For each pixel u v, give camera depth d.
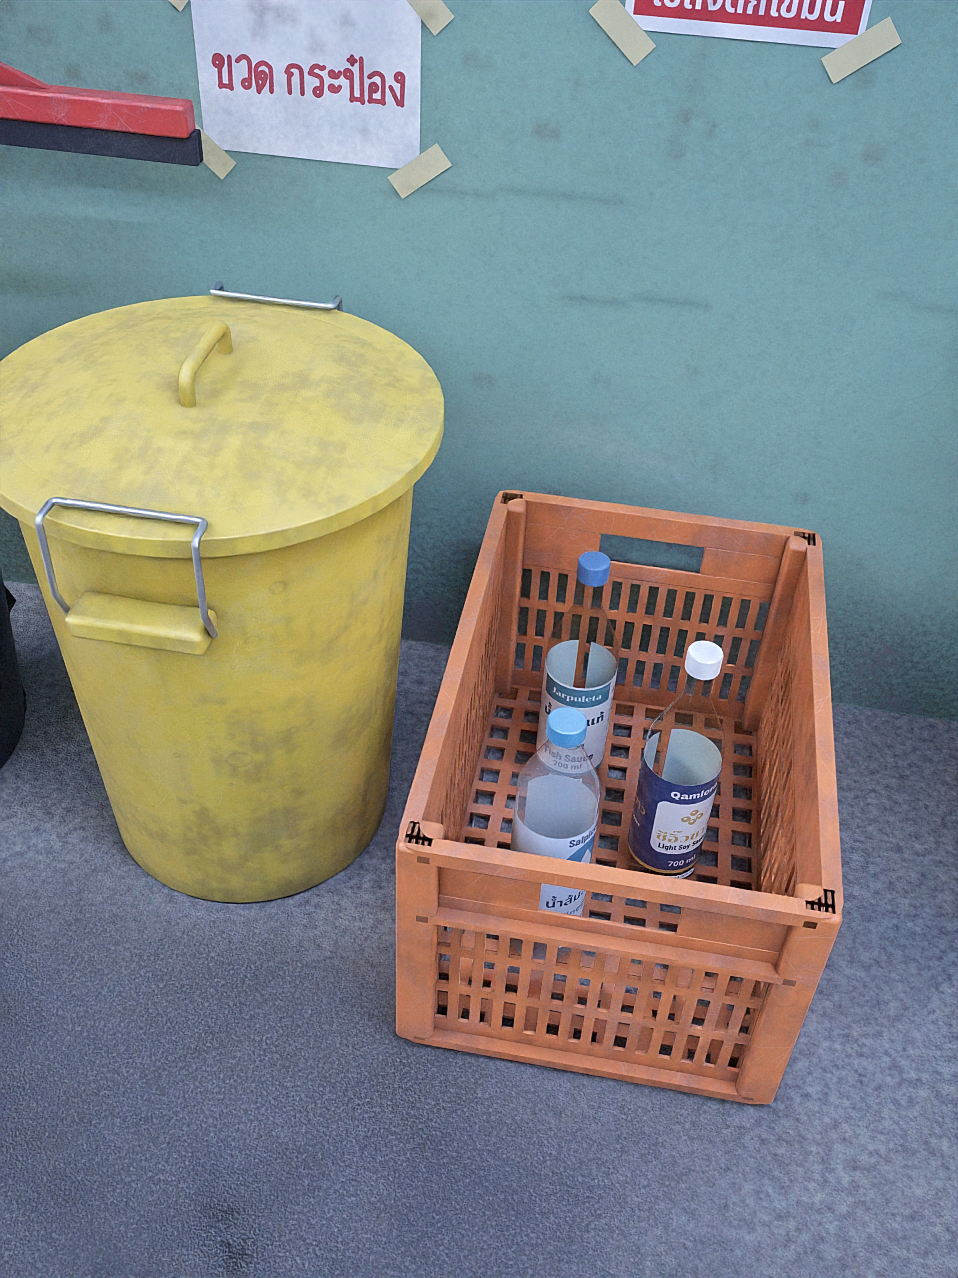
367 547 1.005
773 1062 1.049
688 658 1.100
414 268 1.237
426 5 1.077
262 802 1.136
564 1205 1.031
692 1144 1.076
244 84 1.149
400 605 1.135
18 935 1.208
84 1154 1.047
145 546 0.890
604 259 1.197
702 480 1.336
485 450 1.360
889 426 1.257
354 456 0.966
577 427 1.321
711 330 1.225
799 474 1.311
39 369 1.044
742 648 1.390
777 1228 1.024
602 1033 1.138
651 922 1.233
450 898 1.001
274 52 1.126
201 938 1.214
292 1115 1.080
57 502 0.900
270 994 1.170
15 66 1.177
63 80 1.178
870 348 1.208
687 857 1.233
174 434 0.949
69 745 1.400
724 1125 1.090
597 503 1.313
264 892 1.233
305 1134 1.068
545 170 1.152
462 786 1.254
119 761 1.135
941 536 1.329
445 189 1.180
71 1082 1.095
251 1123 1.073
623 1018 1.067
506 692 1.472
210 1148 1.055
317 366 1.037
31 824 1.312
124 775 1.147
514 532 1.320
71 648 1.060
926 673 1.450
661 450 1.321
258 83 1.146
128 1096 1.088
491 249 1.211
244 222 1.238
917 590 1.378
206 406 0.982
